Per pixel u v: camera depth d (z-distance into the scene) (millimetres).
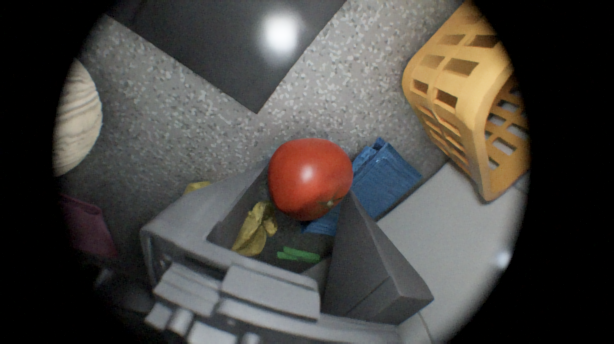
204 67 93
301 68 109
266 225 165
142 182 144
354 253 87
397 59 110
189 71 100
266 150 142
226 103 116
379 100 128
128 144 121
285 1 79
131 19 71
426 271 147
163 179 145
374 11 92
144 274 261
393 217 207
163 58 93
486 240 116
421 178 173
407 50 107
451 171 169
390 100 128
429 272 144
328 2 81
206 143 131
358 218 96
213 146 133
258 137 134
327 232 207
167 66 96
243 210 91
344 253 96
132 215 168
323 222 194
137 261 231
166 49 84
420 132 150
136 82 98
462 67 112
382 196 184
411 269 65
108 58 85
